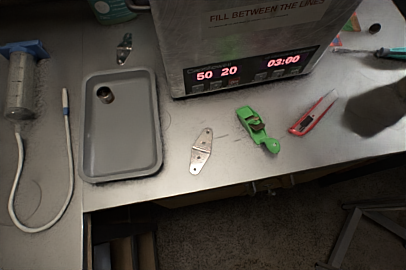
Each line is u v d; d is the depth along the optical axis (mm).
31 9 611
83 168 425
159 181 444
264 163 458
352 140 476
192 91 480
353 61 550
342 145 472
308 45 422
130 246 743
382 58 553
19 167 446
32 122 490
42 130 483
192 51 369
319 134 480
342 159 461
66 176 447
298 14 344
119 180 445
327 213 1252
